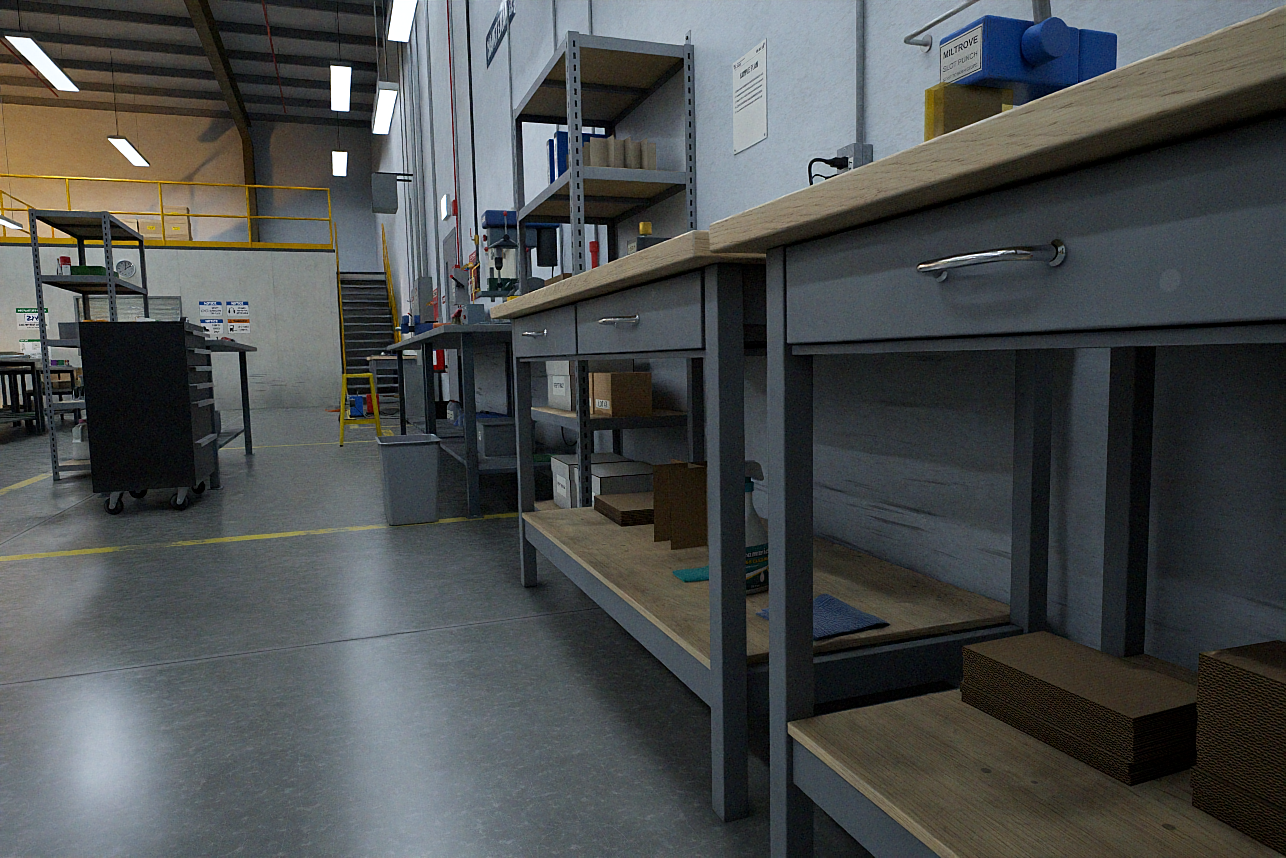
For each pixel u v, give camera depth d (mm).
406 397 10111
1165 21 1260
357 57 17644
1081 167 629
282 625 2324
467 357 3802
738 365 1226
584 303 1835
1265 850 782
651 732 1604
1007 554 1621
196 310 14357
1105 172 591
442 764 1496
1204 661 839
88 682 1931
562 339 2030
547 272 4950
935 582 1718
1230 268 513
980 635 1440
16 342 13518
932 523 1824
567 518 2511
